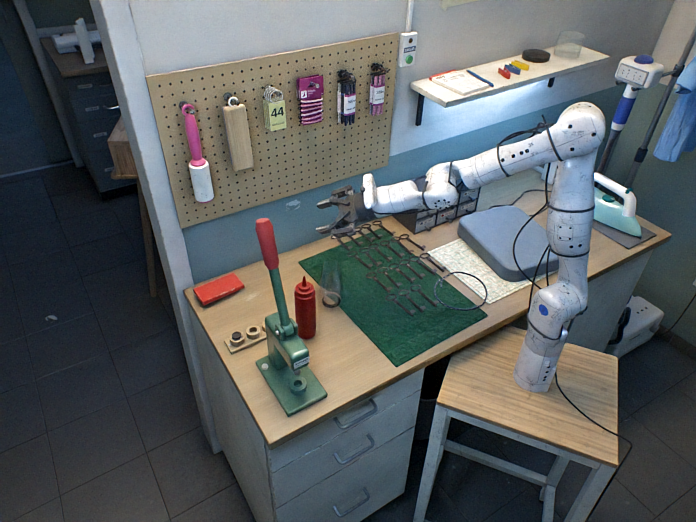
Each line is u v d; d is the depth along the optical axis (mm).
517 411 1389
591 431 1352
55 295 2815
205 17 1225
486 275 1680
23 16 3191
